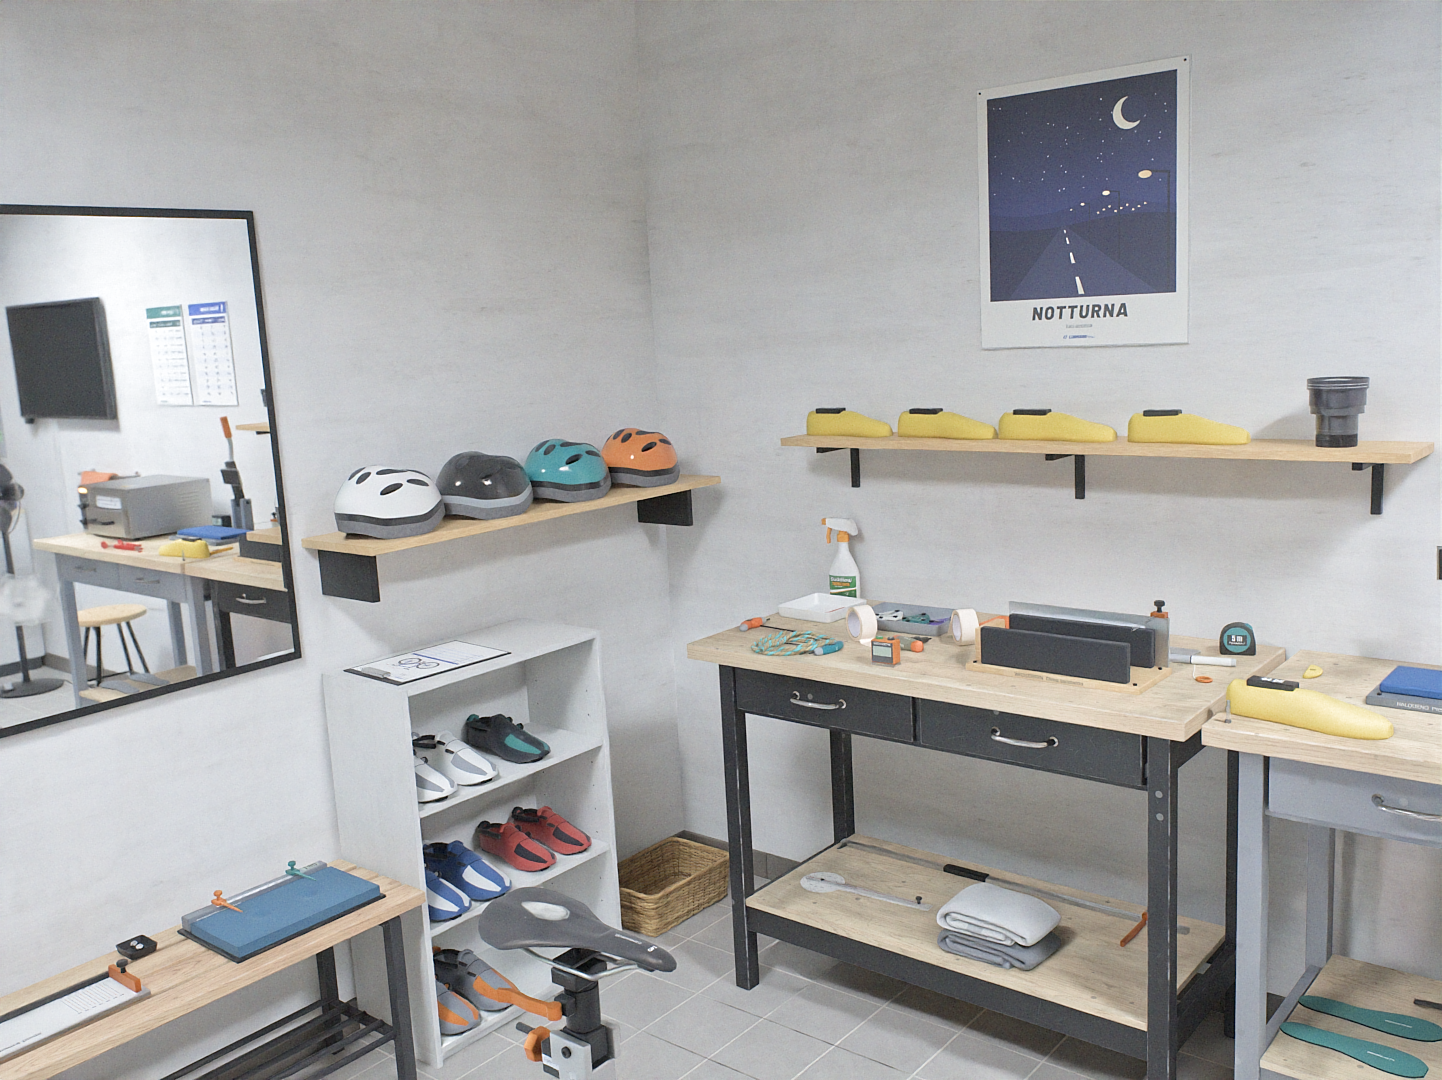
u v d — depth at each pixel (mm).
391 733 2899
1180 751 2530
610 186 3677
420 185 3179
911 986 3250
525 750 3184
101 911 2686
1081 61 2911
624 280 3745
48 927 2605
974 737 2725
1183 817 3048
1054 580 3159
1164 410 2803
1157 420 2809
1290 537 2791
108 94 2589
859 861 3410
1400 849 2751
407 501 2923
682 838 4094
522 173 3426
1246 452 2625
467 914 3046
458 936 3389
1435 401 2573
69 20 2523
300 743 3023
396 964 2859
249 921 2726
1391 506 2655
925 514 3360
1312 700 2292
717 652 3072
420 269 3195
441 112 3213
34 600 2523
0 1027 2393
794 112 3416
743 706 3122
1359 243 2614
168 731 2773
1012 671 2709
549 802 3533
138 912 2748
